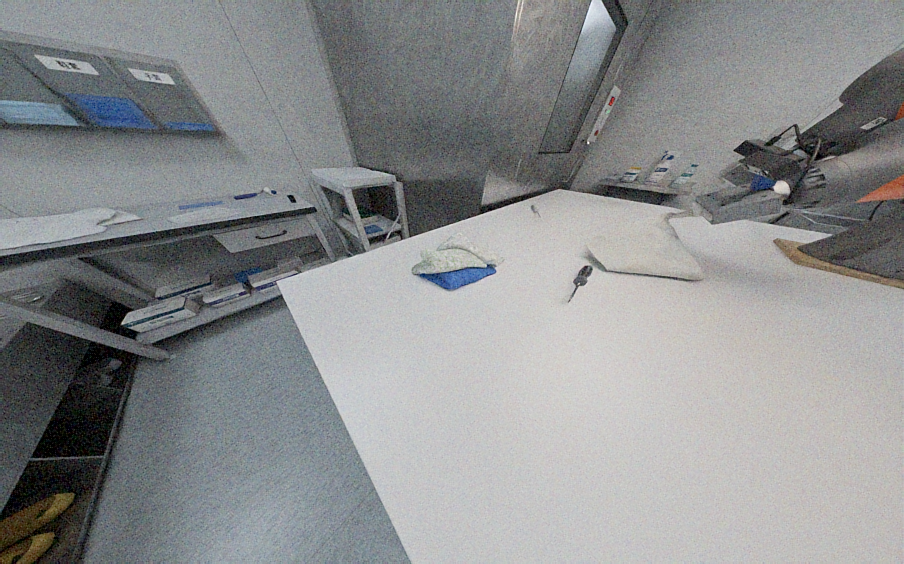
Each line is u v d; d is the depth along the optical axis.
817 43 0.941
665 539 0.167
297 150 1.293
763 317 0.396
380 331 0.336
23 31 0.656
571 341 0.332
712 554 0.162
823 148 0.381
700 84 1.203
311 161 1.376
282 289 0.418
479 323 0.358
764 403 0.260
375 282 0.448
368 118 1.186
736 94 1.141
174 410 0.860
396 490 0.185
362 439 0.216
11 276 0.880
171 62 0.850
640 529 0.171
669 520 0.176
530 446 0.215
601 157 1.692
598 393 0.264
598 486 0.192
